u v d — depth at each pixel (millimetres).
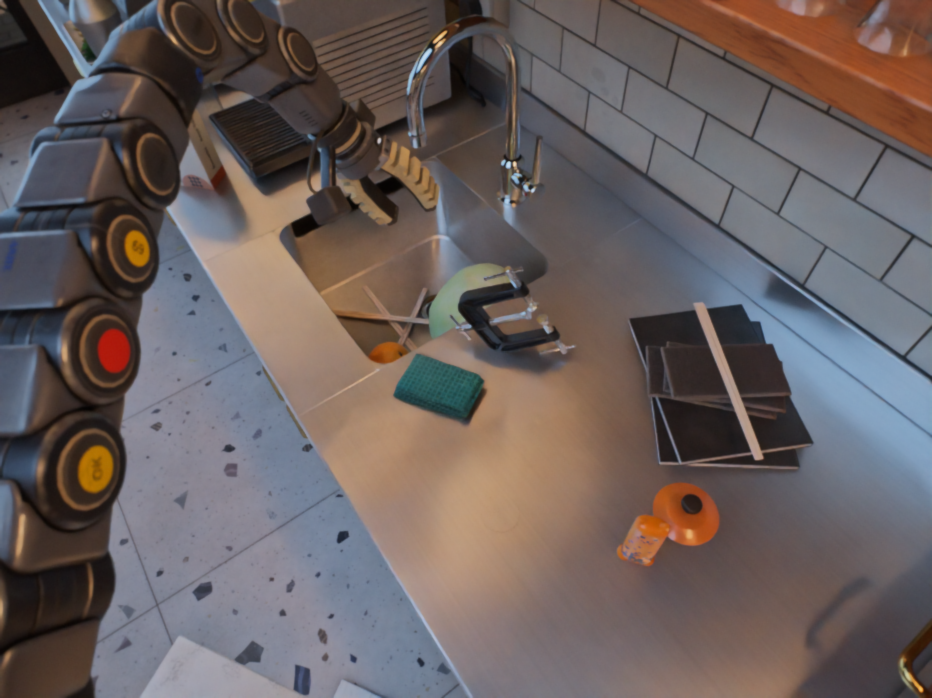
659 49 831
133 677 1447
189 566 1598
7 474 252
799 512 718
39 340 268
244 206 1070
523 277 1080
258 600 1542
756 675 620
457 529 719
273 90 484
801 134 722
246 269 980
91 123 325
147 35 355
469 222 1155
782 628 645
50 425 262
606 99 965
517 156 989
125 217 306
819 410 797
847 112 460
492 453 775
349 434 798
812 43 465
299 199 1077
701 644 639
